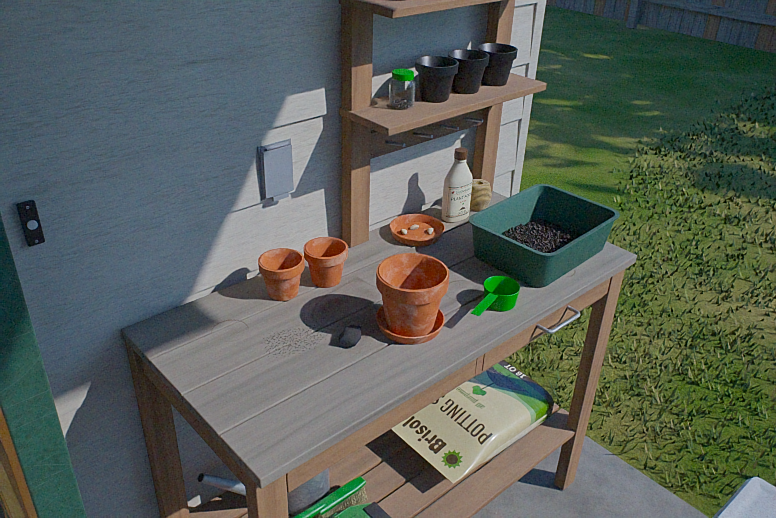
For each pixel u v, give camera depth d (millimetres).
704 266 3647
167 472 1755
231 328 1555
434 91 1737
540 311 1653
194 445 1861
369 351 1502
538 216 2035
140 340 1508
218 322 1573
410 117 1659
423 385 1427
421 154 2011
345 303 1654
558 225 1997
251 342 1515
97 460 1659
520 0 2018
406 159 1976
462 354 1504
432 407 2118
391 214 2015
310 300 1659
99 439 1642
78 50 1260
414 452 2102
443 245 1907
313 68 1629
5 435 462
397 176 1976
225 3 1416
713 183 4542
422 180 2053
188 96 1444
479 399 2136
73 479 463
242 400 1359
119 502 1760
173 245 1568
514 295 1624
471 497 1965
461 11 1873
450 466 1970
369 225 1970
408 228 1974
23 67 1210
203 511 1895
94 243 1431
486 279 1672
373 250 1871
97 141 1351
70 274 1430
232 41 1456
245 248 1706
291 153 1662
